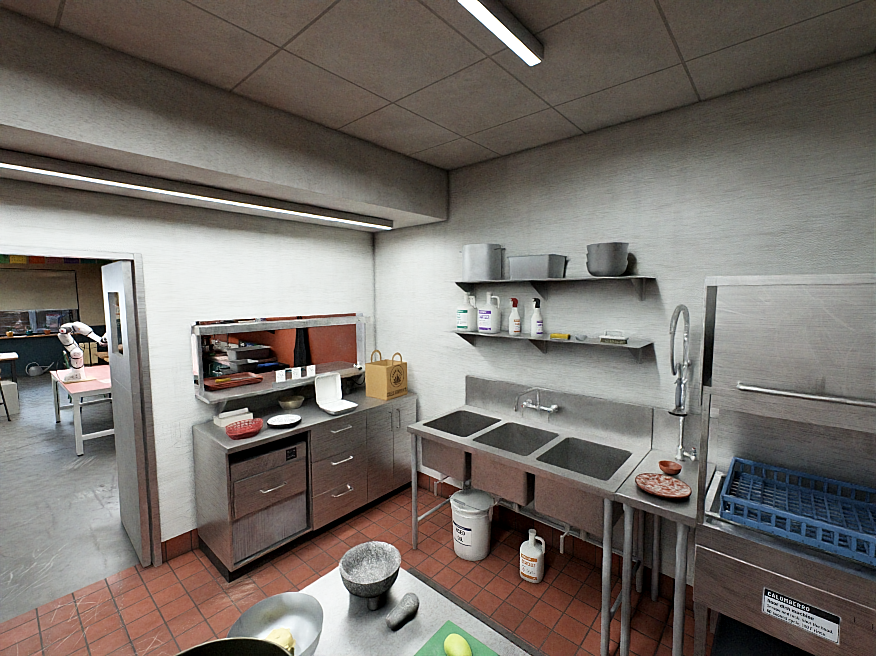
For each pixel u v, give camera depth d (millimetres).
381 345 3960
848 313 1306
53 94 1511
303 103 2085
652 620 2226
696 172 2128
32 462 4355
